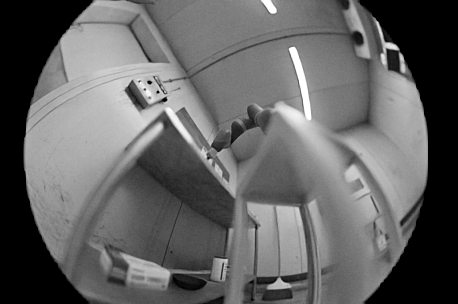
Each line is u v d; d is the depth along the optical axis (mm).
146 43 844
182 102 1197
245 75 1411
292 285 512
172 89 1066
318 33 648
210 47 1165
